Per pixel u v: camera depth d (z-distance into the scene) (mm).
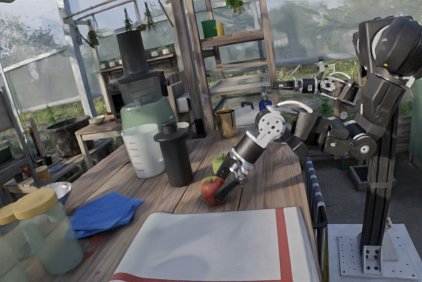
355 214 1677
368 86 494
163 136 658
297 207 515
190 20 1579
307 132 517
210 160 841
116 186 775
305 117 513
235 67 1671
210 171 764
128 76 833
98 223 569
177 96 1214
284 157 761
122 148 1140
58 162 2359
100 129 2057
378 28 522
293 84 887
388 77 445
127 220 568
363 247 759
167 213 576
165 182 747
